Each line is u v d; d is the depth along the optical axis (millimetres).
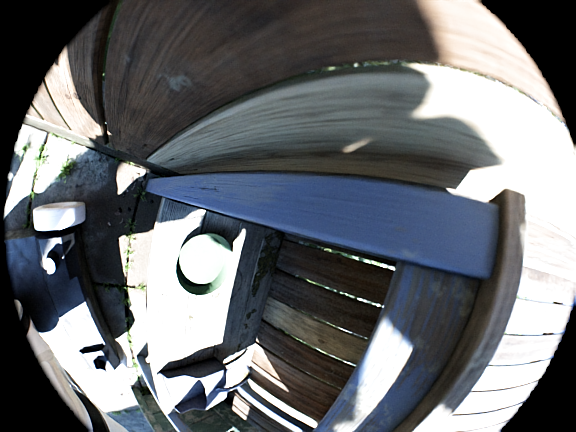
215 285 403
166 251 300
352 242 100
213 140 179
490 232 56
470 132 56
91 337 185
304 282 592
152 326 271
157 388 248
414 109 67
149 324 265
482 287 60
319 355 504
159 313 289
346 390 89
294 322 579
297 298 593
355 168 165
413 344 78
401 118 78
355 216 101
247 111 114
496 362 159
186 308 352
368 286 481
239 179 165
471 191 107
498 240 53
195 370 340
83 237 282
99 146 237
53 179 146
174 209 303
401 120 80
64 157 169
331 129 115
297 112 105
